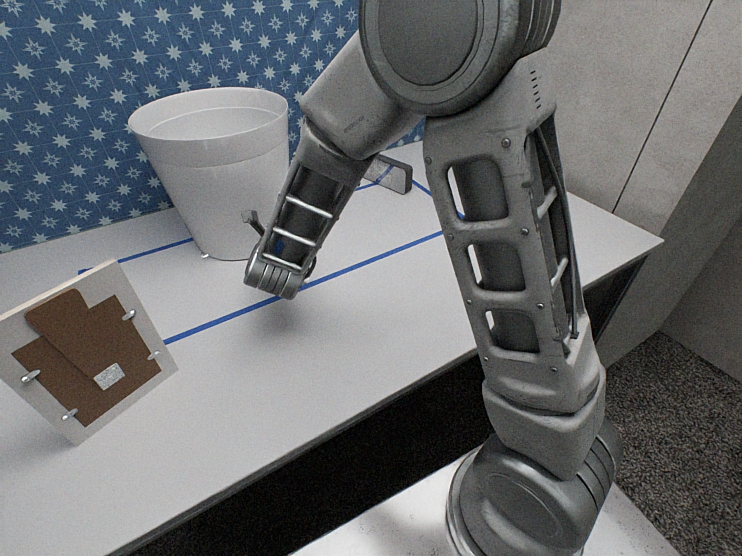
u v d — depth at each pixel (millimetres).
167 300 738
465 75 240
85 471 503
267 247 530
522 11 216
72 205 870
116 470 503
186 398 581
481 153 269
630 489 1194
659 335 1647
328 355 638
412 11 236
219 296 744
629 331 1359
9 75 704
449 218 311
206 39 828
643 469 1238
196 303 731
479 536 511
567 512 377
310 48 948
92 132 815
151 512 466
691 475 1223
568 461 367
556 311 304
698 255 1274
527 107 248
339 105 322
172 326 688
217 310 717
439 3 225
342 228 913
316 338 665
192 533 1117
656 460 1258
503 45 221
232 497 1187
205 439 533
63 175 830
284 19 883
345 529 583
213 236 771
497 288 335
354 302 729
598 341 1193
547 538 422
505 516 464
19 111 738
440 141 282
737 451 1278
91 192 876
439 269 798
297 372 613
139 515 464
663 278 1190
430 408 1404
